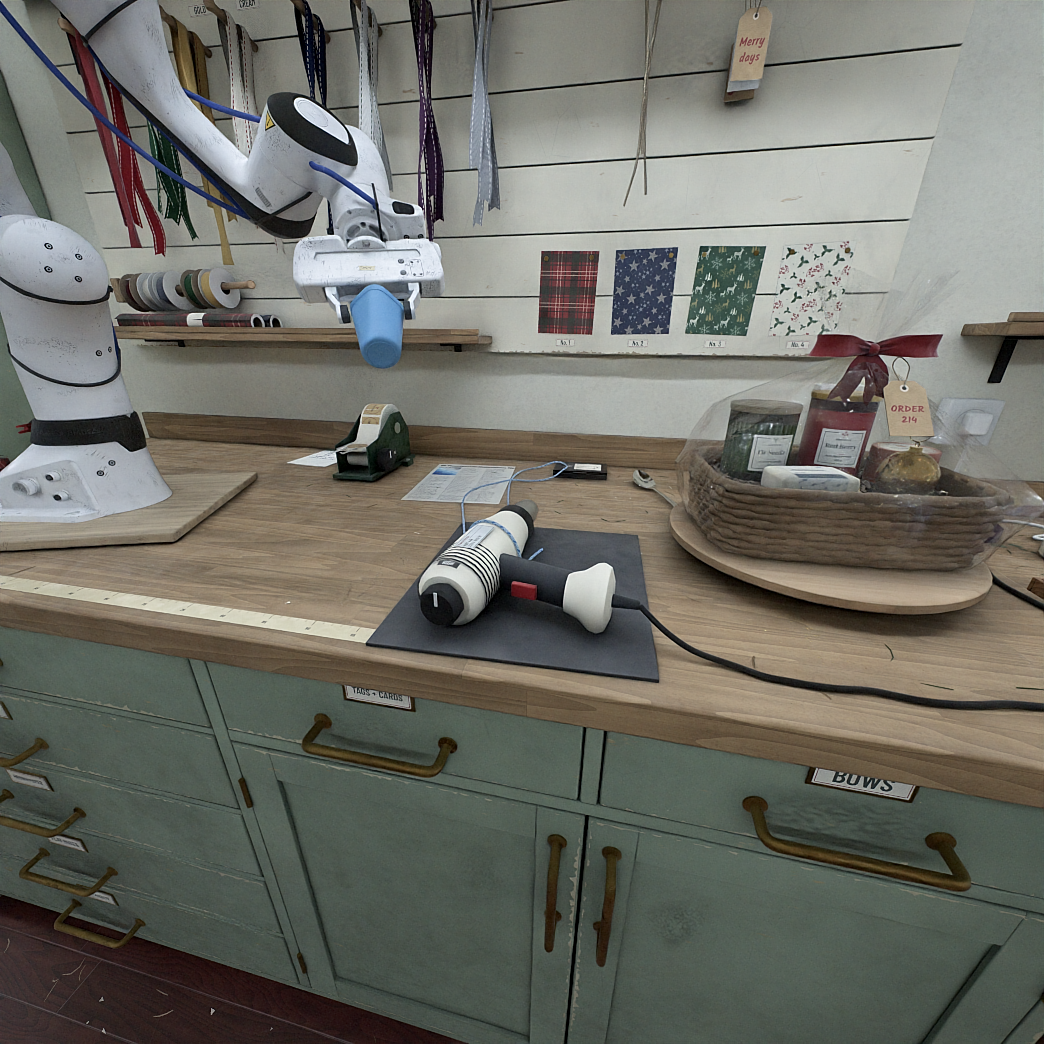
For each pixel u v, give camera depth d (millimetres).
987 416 811
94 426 652
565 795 472
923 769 331
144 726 590
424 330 899
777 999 537
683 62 748
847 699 367
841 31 697
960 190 751
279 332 965
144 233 1053
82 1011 844
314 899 681
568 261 890
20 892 909
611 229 856
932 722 346
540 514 745
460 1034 736
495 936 616
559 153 829
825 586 459
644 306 892
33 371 605
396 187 906
